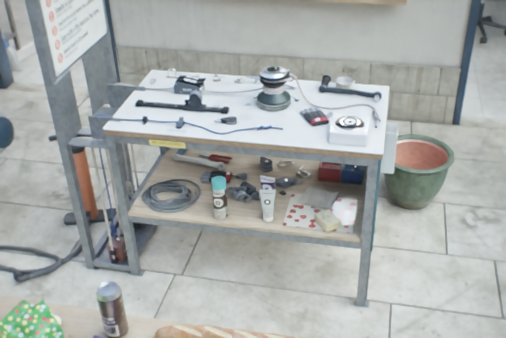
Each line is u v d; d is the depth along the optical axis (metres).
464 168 3.880
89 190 3.419
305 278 3.102
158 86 3.021
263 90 2.779
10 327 1.702
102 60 3.049
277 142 2.552
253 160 3.279
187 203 2.953
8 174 3.964
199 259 3.241
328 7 4.097
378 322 2.848
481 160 3.953
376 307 2.925
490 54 5.317
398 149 3.622
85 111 4.653
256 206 2.942
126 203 2.911
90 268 3.195
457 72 4.125
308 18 4.167
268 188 2.872
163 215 2.904
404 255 3.223
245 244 3.331
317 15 4.142
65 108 2.740
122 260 3.164
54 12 2.575
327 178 3.093
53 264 3.203
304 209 2.906
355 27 4.131
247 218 2.867
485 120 4.371
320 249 3.280
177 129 2.664
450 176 3.811
